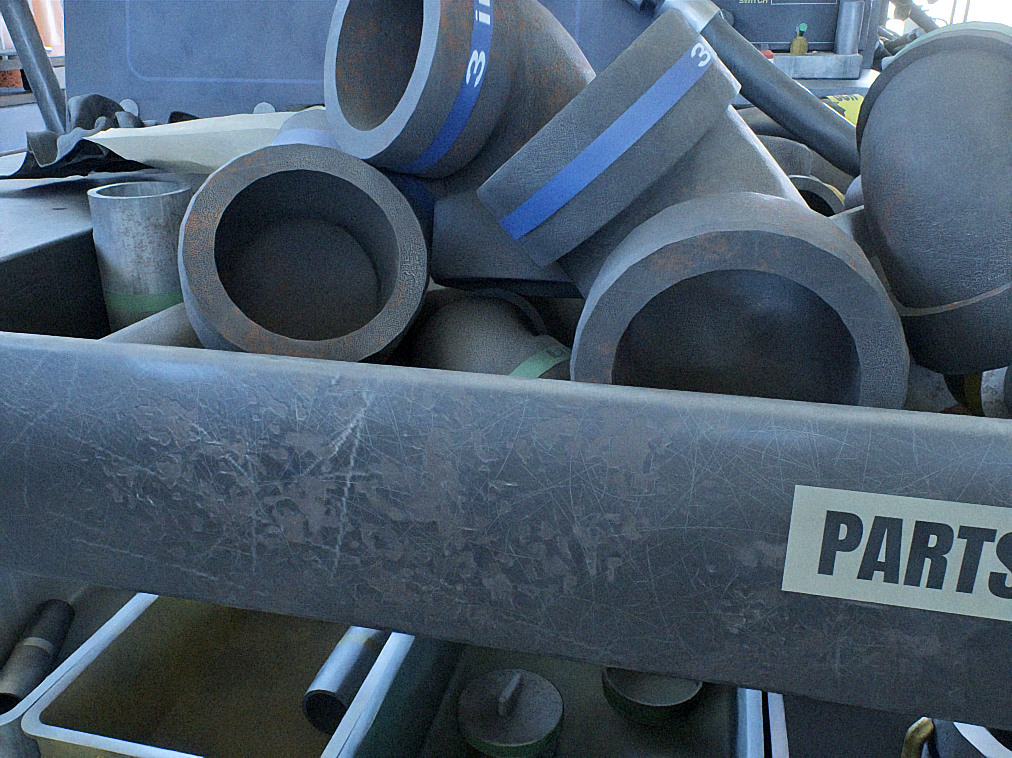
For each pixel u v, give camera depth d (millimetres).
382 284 428
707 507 291
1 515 372
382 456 315
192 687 744
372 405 308
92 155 574
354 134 414
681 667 317
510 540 315
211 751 681
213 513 343
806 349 347
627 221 327
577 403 289
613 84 308
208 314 364
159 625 693
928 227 314
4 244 485
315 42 779
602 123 310
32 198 606
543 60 403
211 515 344
